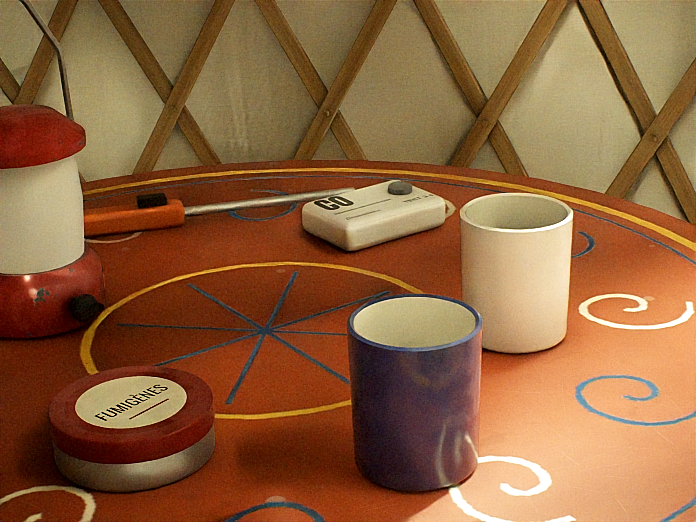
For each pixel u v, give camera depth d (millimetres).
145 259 1169
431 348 772
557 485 813
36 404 930
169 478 824
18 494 822
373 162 1396
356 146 2093
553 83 1970
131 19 2112
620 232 1192
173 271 1142
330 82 2083
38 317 1016
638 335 1000
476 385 804
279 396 929
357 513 792
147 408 843
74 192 1021
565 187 1306
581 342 992
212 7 2054
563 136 1991
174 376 882
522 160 2031
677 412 891
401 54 2035
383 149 2099
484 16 1976
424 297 840
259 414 906
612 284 1088
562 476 822
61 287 1016
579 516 782
